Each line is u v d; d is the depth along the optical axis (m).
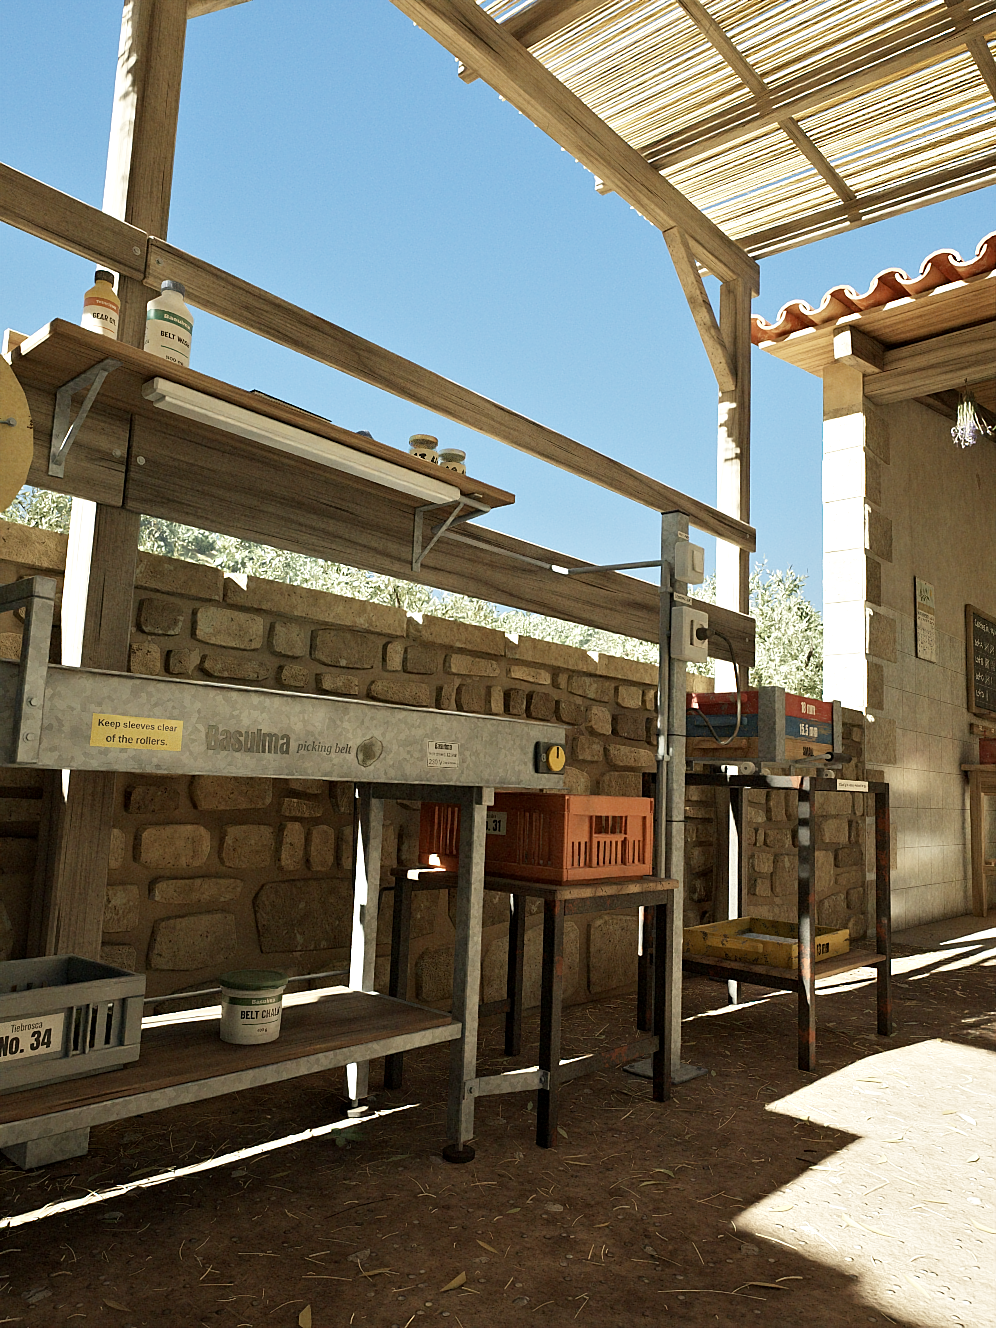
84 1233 1.265
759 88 2.777
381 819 1.829
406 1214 1.361
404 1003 1.699
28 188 1.522
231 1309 1.100
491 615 23.359
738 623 3.224
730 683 3.256
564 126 2.694
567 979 2.667
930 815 4.995
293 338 1.897
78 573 1.598
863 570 4.489
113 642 1.607
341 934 2.090
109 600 1.606
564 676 2.736
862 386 4.611
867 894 4.297
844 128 2.956
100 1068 1.189
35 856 1.619
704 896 3.240
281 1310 1.102
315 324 1.940
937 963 3.688
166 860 1.797
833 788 2.329
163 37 1.742
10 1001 1.106
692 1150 1.652
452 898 2.369
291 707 1.355
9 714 1.069
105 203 1.718
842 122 2.929
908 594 4.940
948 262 3.989
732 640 3.186
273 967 1.978
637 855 1.924
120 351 1.402
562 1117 1.791
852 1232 1.365
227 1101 1.802
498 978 2.466
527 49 2.739
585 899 1.741
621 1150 1.640
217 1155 1.546
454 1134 1.563
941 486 5.459
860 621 4.463
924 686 5.039
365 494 2.015
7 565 1.627
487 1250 1.266
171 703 1.217
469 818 1.629
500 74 2.505
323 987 2.049
